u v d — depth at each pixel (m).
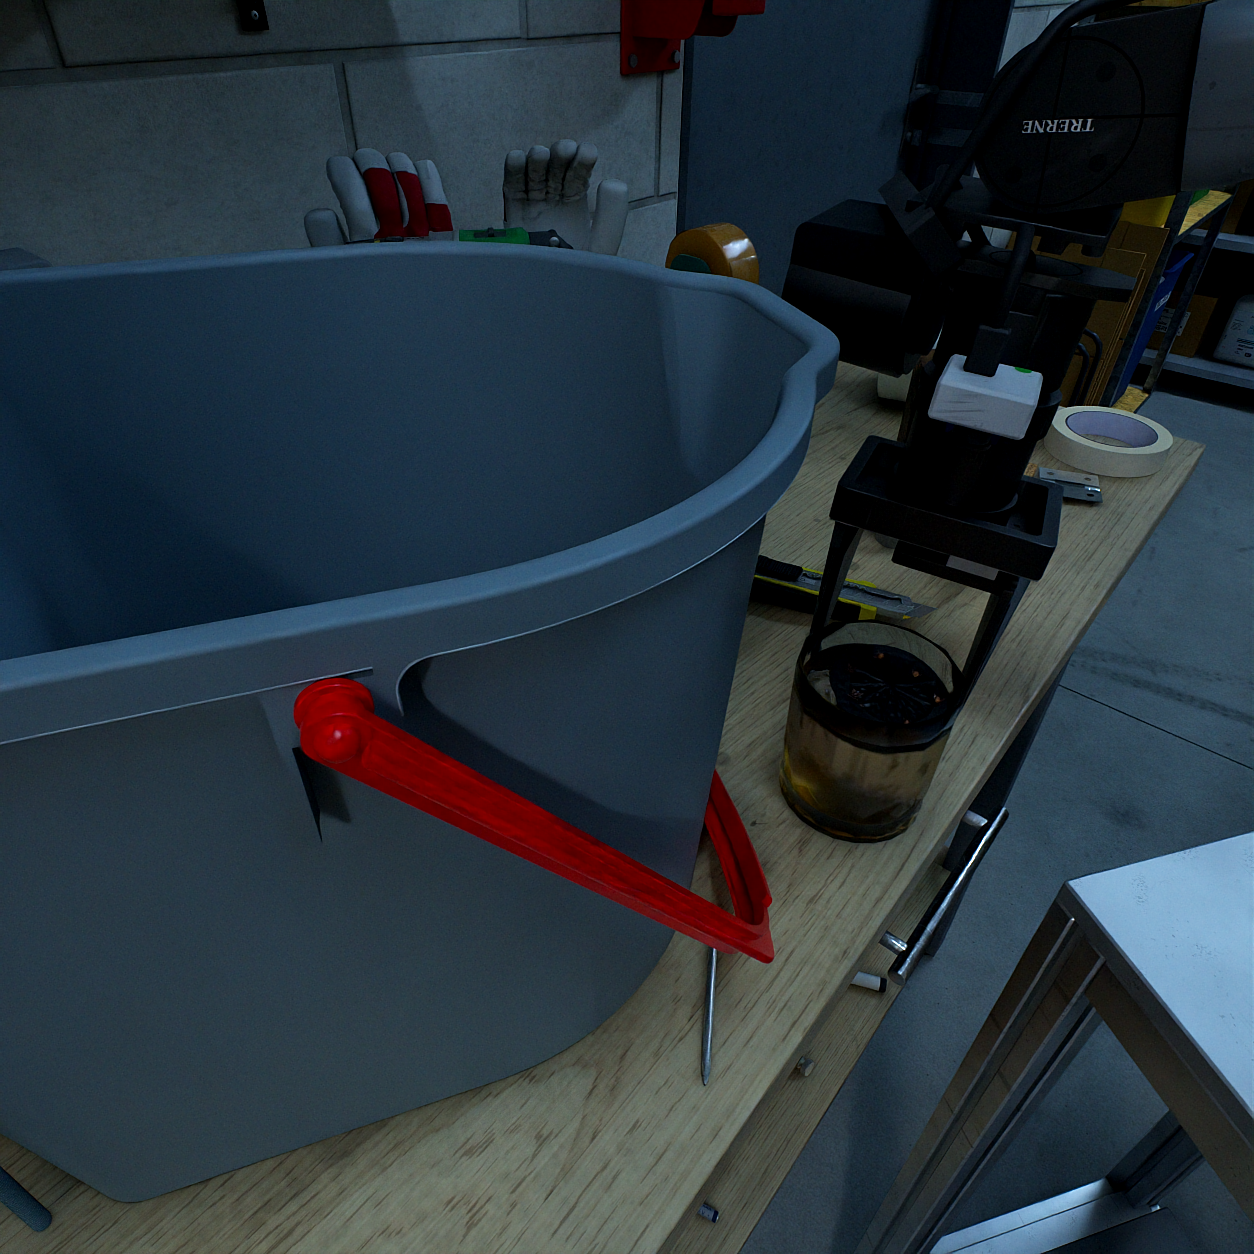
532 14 0.938
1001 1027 0.554
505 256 0.393
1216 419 2.989
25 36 0.622
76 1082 0.249
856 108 1.809
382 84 0.842
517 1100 0.341
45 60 0.637
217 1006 0.248
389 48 0.835
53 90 0.647
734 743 0.499
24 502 0.398
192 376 0.397
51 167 0.666
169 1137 0.287
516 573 0.181
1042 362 0.347
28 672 0.154
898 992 1.079
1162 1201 1.085
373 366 0.421
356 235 0.743
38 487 0.401
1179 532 2.384
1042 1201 0.966
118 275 0.365
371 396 0.429
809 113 1.684
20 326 0.364
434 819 0.227
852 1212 1.074
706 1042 0.356
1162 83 0.283
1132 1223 0.855
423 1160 0.324
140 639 0.162
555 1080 0.347
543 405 0.430
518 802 0.210
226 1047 0.264
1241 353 3.059
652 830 0.295
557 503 0.460
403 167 0.738
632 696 0.236
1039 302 0.338
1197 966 0.431
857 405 0.889
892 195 0.369
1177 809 1.594
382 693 0.181
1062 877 1.473
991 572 0.388
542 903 0.274
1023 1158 1.124
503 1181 0.318
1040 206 0.319
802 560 0.655
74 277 0.361
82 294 0.365
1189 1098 0.411
